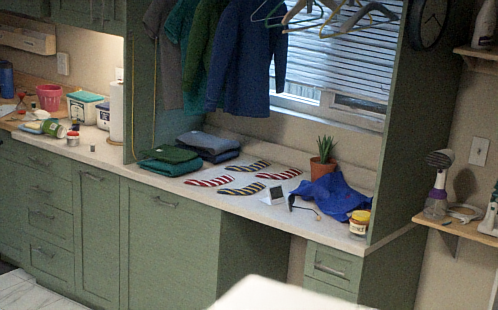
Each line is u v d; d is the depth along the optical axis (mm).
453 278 3726
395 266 3552
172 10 3457
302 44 3817
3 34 4851
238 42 3462
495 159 3422
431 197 3368
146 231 3962
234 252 3820
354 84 3728
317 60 3792
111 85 4050
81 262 4323
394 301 3680
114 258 4156
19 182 4405
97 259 4250
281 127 4002
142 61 3758
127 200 3955
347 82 3748
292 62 3870
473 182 3513
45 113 4456
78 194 4153
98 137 4254
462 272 3689
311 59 3807
